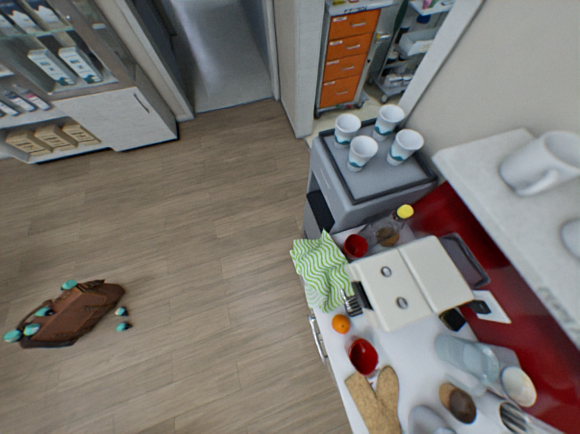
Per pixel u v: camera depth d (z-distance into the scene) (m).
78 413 1.191
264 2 1.583
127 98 1.549
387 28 2.009
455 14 0.405
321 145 0.607
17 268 1.540
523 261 0.268
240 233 1.655
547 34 0.310
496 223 0.286
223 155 2.001
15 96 1.504
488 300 0.510
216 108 2.288
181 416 1.182
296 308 1.419
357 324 0.606
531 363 0.464
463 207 0.509
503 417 0.500
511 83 0.364
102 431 1.158
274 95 2.338
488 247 0.478
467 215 0.505
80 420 1.178
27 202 1.778
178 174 1.904
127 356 1.304
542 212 0.291
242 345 1.327
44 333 1.115
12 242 1.626
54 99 1.418
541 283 0.257
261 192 1.821
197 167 1.939
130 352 1.313
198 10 3.242
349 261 0.685
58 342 1.183
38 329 1.085
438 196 0.572
